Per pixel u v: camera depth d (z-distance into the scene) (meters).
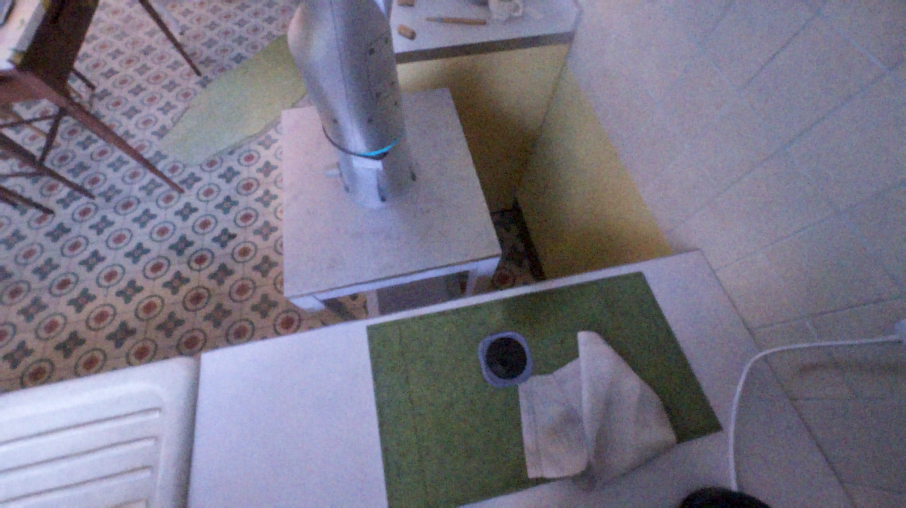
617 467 0.432
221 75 2.004
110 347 1.322
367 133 0.438
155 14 1.684
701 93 0.533
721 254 0.553
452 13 0.849
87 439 0.448
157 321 1.370
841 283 0.402
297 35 0.342
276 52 2.107
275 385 0.481
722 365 0.505
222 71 2.032
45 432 0.451
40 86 1.059
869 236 0.370
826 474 0.446
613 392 0.462
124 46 2.117
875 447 0.400
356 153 0.471
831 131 0.384
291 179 0.598
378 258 0.534
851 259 0.389
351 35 0.322
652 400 0.461
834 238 0.401
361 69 0.358
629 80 0.683
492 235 0.556
